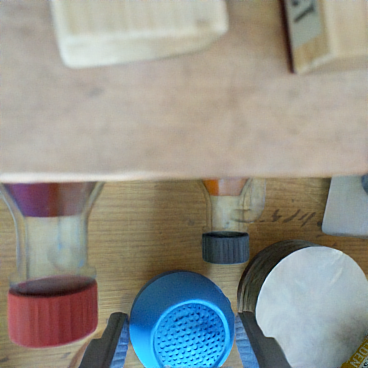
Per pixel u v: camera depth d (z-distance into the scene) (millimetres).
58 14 65
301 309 289
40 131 85
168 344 242
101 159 88
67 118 86
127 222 299
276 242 324
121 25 67
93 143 88
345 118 101
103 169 88
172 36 70
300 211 329
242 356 240
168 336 240
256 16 96
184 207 308
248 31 95
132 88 89
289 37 94
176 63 91
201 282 260
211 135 93
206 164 93
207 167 93
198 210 311
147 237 302
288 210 327
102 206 295
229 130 94
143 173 90
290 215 328
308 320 291
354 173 103
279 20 97
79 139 87
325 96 100
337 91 100
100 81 88
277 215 325
